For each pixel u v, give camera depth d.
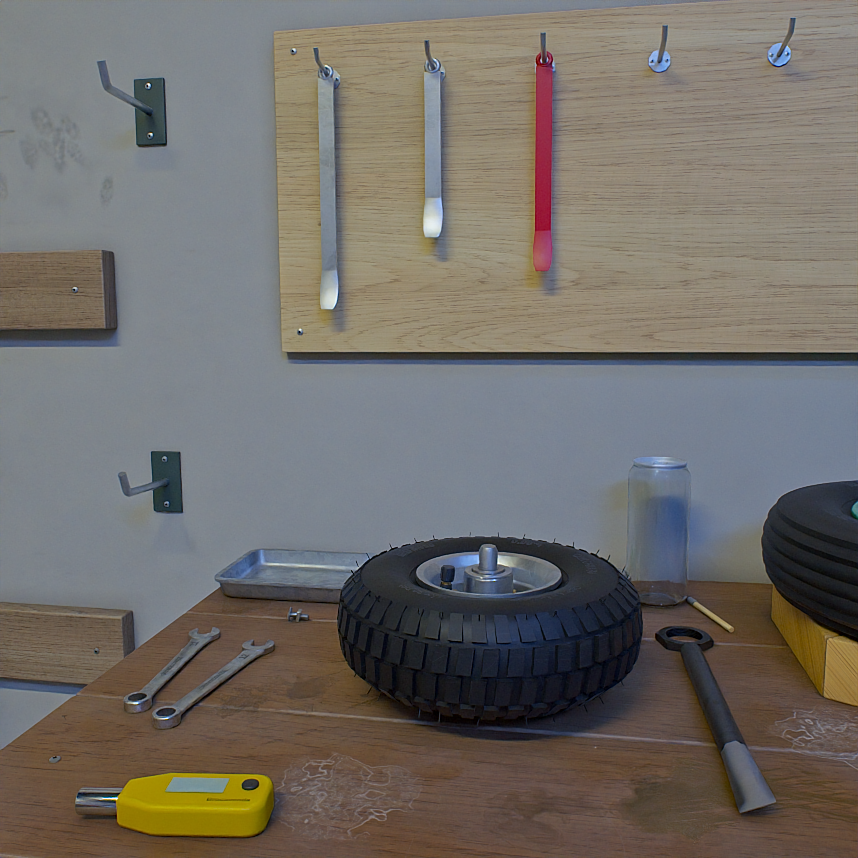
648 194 0.917
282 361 1.035
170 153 1.027
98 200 1.051
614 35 0.903
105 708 0.656
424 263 0.970
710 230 0.911
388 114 0.956
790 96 0.880
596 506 0.989
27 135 1.057
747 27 0.879
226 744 0.600
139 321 1.062
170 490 1.078
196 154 1.021
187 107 1.016
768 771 0.558
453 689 0.569
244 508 1.069
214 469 1.069
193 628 0.829
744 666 0.729
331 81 0.940
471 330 0.970
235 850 0.478
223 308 1.040
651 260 0.925
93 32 1.025
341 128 0.967
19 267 1.050
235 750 0.591
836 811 0.512
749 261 0.907
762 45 0.878
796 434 0.939
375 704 0.662
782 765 0.566
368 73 0.954
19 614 1.114
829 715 0.637
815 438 0.936
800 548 0.688
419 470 1.022
